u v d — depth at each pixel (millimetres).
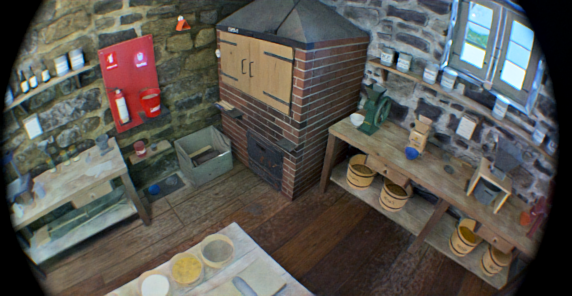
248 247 1402
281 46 1867
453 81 1714
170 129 2688
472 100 1708
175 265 1234
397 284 1858
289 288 1194
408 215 2297
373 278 1938
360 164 2755
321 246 2247
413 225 2187
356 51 2233
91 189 1653
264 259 1341
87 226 1910
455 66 1934
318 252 2191
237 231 1492
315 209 2628
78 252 1811
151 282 1115
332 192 2837
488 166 1497
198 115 2888
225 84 2760
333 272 2013
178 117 2695
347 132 2300
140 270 1850
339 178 2746
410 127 2365
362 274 1982
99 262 1800
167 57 2266
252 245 1415
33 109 1374
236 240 1437
